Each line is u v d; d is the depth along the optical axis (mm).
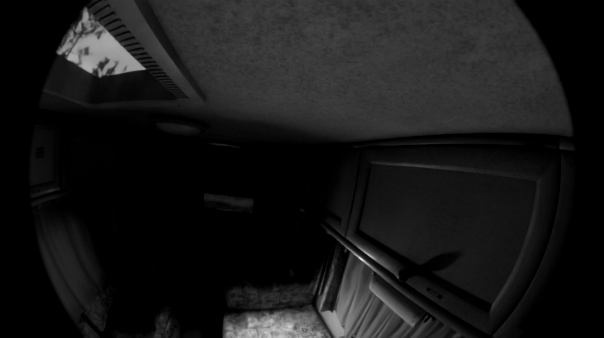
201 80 202
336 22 87
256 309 1047
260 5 71
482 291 98
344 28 92
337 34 102
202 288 1444
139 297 504
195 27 83
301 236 1595
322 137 630
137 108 298
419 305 219
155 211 1561
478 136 177
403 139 384
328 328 923
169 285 1071
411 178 358
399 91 173
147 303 515
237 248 2468
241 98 292
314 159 998
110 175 552
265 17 86
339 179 706
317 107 307
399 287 296
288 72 184
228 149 2211
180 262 1675
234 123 546
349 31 95
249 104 328
